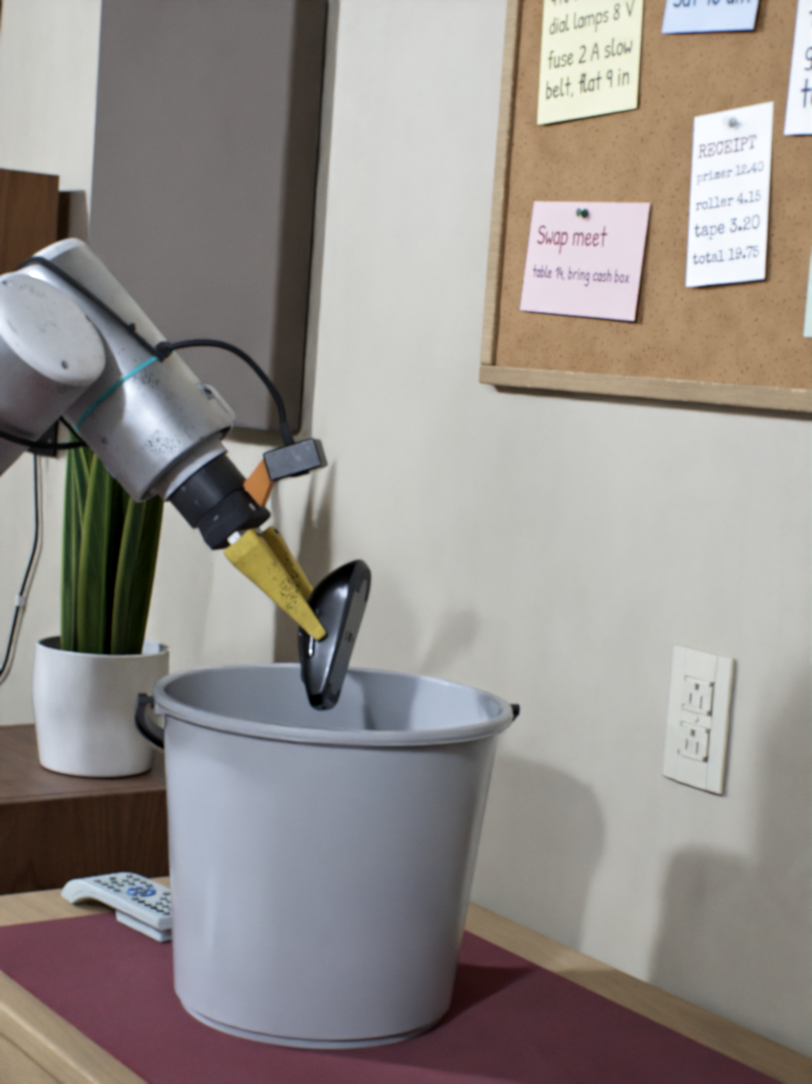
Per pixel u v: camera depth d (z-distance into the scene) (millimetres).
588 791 1684
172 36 2224
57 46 2591
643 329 1607
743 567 1528
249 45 2078
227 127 2118
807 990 1472
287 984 1364
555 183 1702
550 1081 1347
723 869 1547
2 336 1308
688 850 1580
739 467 1531
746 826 1525
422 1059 1371
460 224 1839
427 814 1364
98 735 1995
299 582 1477
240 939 1370
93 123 2500
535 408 1745
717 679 1544
